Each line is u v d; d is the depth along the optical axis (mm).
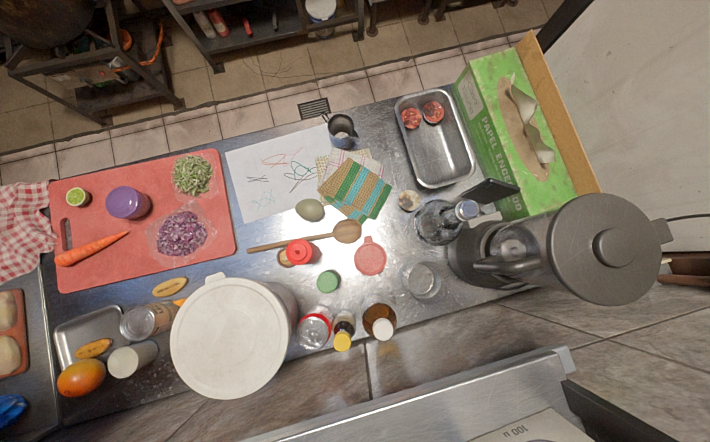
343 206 730
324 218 742
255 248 713
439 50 1811
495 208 757
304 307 710
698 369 290
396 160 768
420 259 734
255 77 1755
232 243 714
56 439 609
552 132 651
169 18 1794
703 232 500
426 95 733
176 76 1743
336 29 1814
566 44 660
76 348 683
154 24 1634
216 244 713
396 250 735
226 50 1619
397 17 1836
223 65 1756
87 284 691
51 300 697
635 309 464
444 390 322
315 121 777
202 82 1742
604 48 581
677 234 541
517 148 651
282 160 760
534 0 1880
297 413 430
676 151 508
